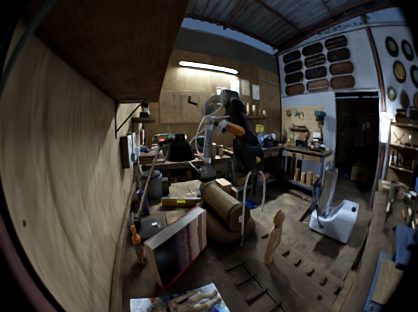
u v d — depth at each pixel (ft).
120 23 0.380
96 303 0.366
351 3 2.761
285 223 5.316
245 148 1.493
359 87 4.402
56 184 0.406
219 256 1.310
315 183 4.696
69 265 0.315
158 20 0.426
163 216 2.085
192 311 0.703
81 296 0.275
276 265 1.090
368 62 3.351
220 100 2.048
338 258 2.477
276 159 11.114
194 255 1.275
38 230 0.190
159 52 0.689
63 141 0.507
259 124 9.987
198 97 7.960
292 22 7.144
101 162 1.149
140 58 0.719
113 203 1.376
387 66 2.056
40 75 0.246
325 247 3.237
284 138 10.705
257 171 1.559
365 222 3.114
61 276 0.214
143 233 1.524
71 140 0.602
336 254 2.680
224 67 8.485
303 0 4.828
